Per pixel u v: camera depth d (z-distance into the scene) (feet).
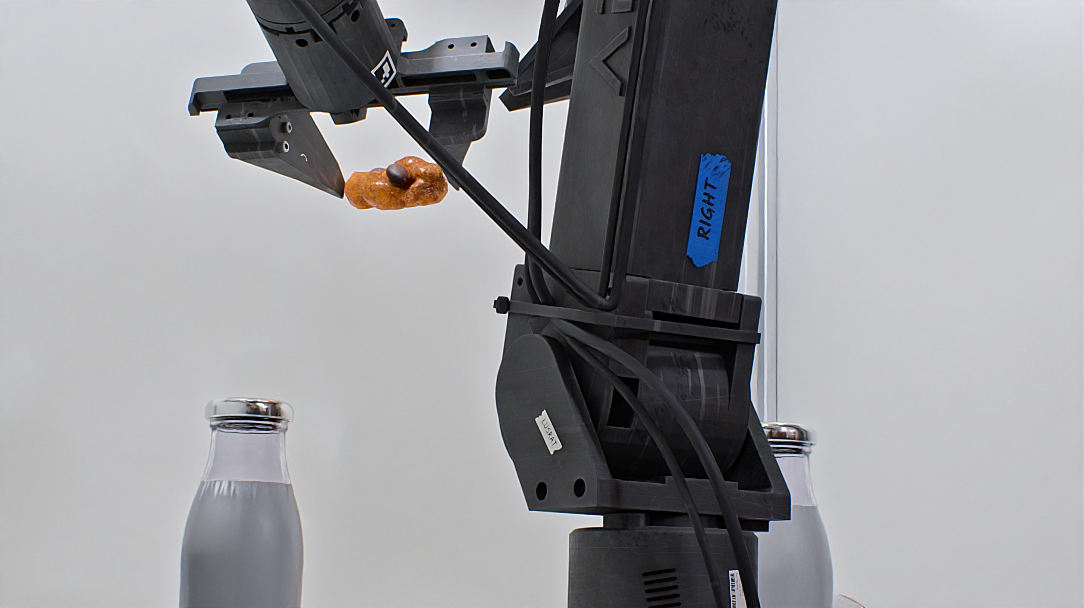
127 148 4.344
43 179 4.202
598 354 1.952
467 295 4.926
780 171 5.540
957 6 5.098
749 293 5.413
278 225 4.581
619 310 1.937
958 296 4.973
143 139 4.373
